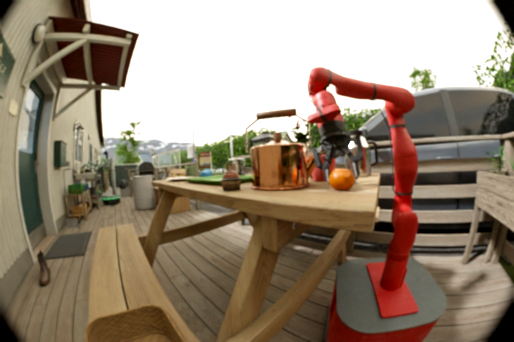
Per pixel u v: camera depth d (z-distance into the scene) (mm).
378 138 1215
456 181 663
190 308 702
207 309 709
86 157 3774
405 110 373
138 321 199
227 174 480
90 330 107
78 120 2609
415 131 967
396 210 442
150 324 213
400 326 214
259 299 330
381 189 1071
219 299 804
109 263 440
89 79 1496
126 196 4668
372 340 240
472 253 408
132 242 665
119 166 7692
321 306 673
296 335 509
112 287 317
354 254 1135
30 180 800
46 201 1073
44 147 1072
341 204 240
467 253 398
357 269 588
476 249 402
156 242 858
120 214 2537
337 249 689
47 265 506
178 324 253
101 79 1726
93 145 5050
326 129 387
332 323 407
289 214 282
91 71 1429
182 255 1341
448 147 731
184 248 1487
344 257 1031
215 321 621
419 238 809
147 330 201
